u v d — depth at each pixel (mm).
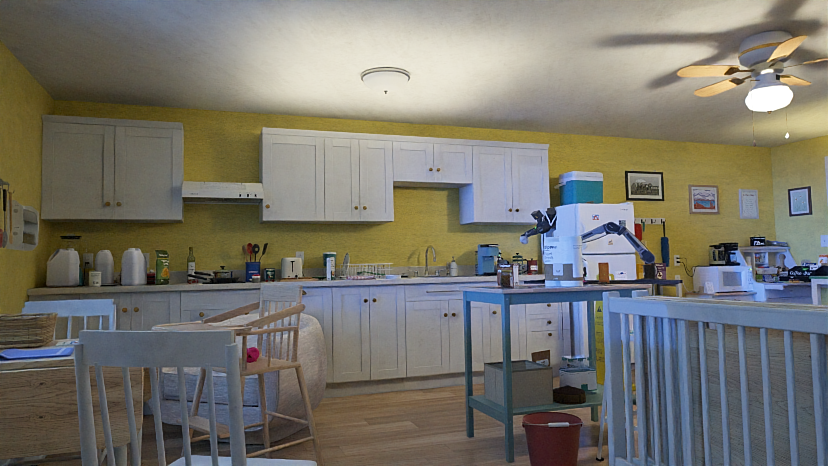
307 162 4797
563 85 4385
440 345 4803
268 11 3029
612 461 2130
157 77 4026
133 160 4364
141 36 3319
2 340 2002
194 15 3059
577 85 4391
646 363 2175
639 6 3055
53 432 1718
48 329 2108
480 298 3278
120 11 2995
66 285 4012
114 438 1769
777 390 1676
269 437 3365
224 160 4883
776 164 6895
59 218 4172
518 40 3487
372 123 5334
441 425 3683
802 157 6594
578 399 3180
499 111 5093
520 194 5439
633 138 6303
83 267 4483
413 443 3319
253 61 3752
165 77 4029
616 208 5338
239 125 4941
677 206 6444
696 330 1953
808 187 6505
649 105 4992
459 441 3340
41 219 4164
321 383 3505
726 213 6673
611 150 6197
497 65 3917
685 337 1820
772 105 3421
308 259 5062
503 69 3999
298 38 3392
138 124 4377
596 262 5229
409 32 3336
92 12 3001
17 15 3019
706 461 1741
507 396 2979
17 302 3638
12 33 3243
